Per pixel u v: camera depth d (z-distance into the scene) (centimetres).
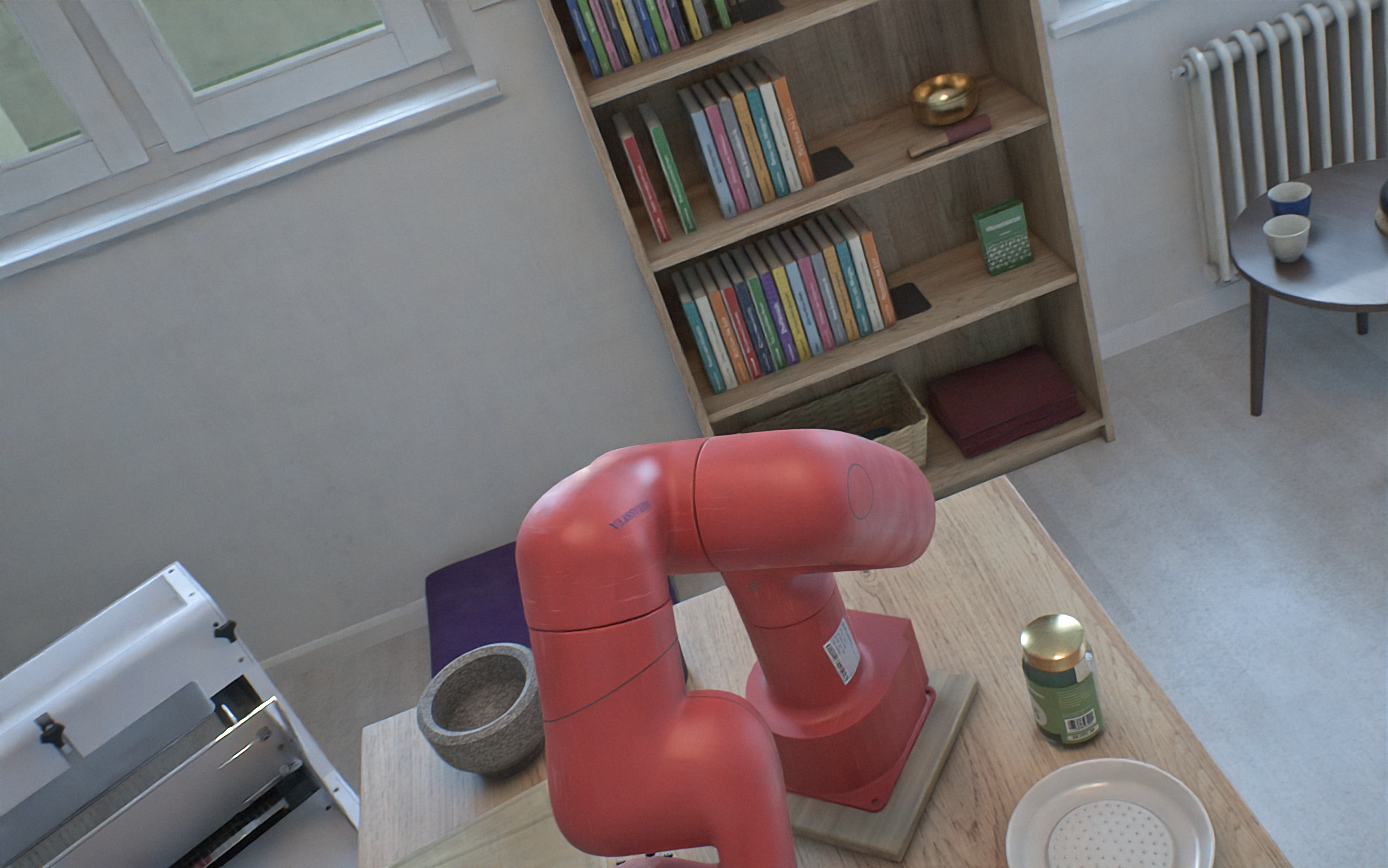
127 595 209.1
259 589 278.2
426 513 278.8
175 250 240.1
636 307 267.1
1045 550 124.1
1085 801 99.4
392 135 239.2
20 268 232.2
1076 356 273.2
